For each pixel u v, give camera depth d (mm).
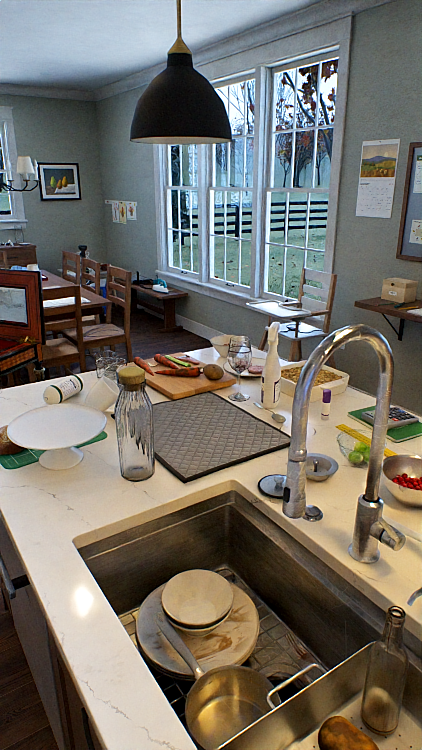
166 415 1611
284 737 817
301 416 778
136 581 1204
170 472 1305
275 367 1633
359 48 3286
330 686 858
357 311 3736
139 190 6254
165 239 6031
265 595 1238
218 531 1309
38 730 1592
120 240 7020
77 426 1331
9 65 5191
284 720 806
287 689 1058
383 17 3102
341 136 3523
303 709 829
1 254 5194
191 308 5756
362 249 3587
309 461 1322
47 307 3687
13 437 1270
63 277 5303
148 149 5866
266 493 1198
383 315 3289
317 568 1071
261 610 1220
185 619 1087
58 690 1186
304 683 1042
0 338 3090
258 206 4439
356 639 983
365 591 954
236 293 4930
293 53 3726
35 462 1351
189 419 1583
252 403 1711
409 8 2954
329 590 1025
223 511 1298
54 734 1444
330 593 1023
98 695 736
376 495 959
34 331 3016
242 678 958
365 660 902
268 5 3439
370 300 3264
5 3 3385
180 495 1209
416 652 881
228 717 940
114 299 4289
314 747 826
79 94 6646
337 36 3386
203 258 5348
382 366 867
